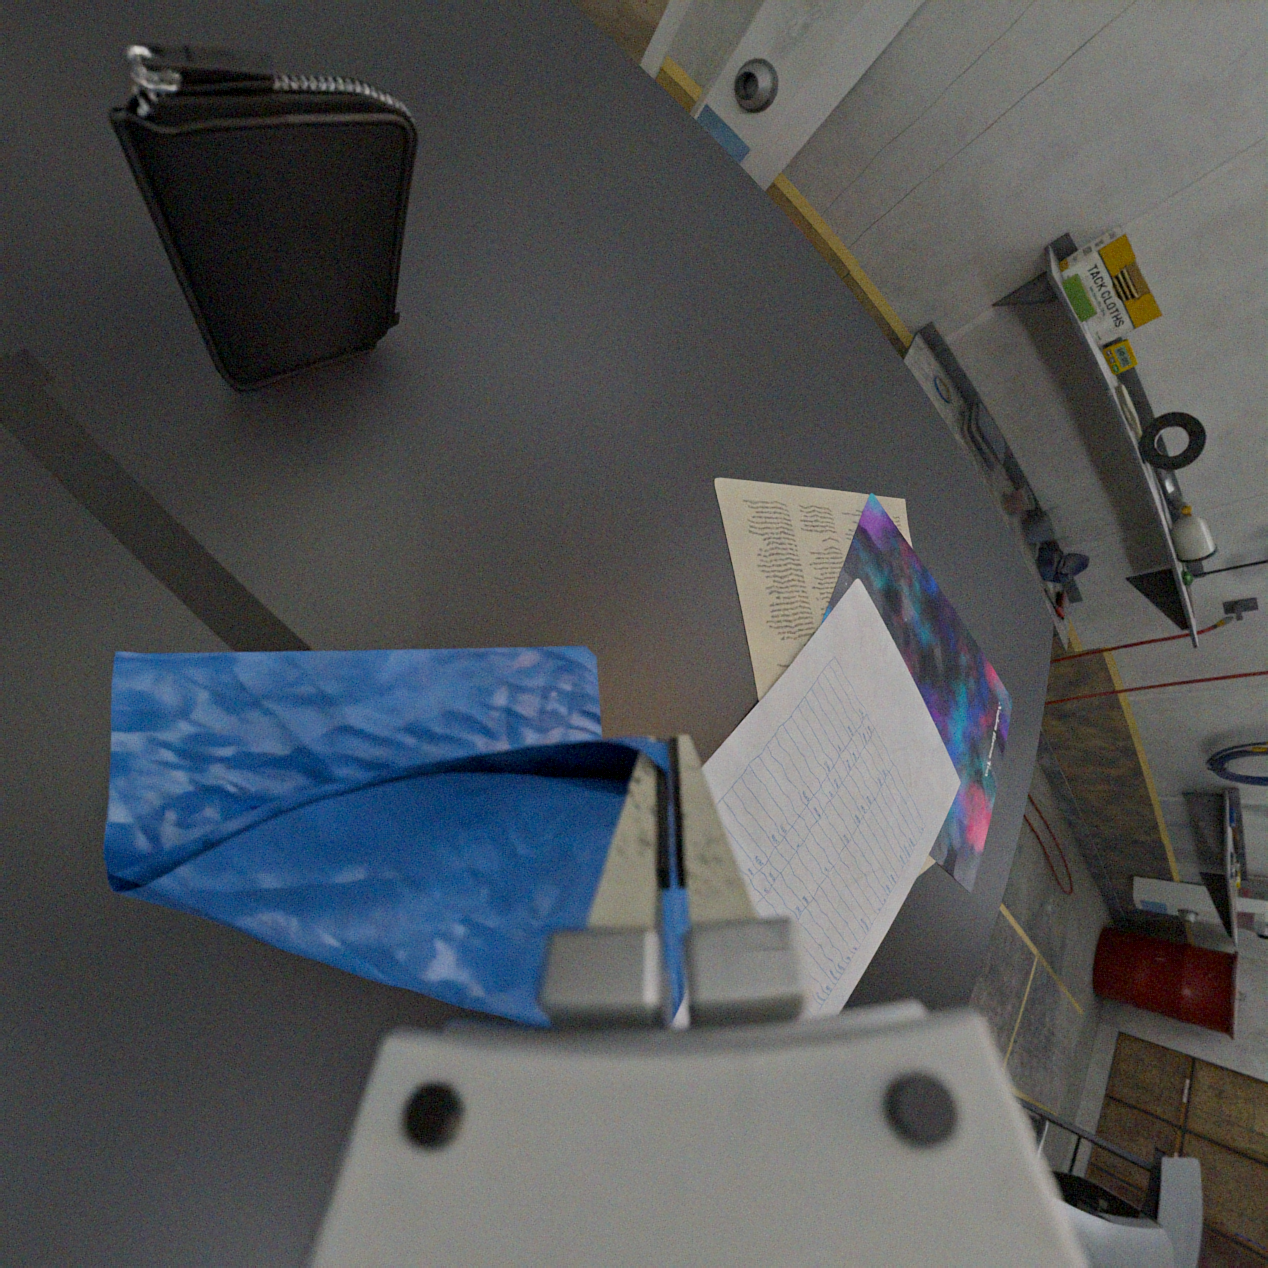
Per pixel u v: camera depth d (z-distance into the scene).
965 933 0.346
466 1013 0.170
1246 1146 1.698
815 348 0.352
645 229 0.284
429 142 0.215
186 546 0.147
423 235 0.207
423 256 0.206
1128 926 2.939
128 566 0.136
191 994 0.126
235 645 0.152
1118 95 0.613
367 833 0.113
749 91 0.890
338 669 0.167
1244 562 1.066
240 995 0.133
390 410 0.191
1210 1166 1.758
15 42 0.115
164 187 0.079
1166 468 0.887
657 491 0.251
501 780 0.105
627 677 0.227
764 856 0.250
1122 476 1.170
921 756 0.332
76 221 0.130
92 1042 0.107
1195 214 0.671
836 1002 0.263
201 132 0.073
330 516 0.175
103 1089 0.105
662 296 0.279
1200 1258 1.513
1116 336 0.848
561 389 0.233
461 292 0.214
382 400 0.190
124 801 0.123
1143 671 1.560
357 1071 0.146
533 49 0.268
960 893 0.346
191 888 0.101
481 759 0.099
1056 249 0.874
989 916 0.370
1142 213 0.730
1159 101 0.582
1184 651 1.386
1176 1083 2.152
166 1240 0.102
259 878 0.108
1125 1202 0.892
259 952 0.140
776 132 0.958
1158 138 0.624
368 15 0.205
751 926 0.055
